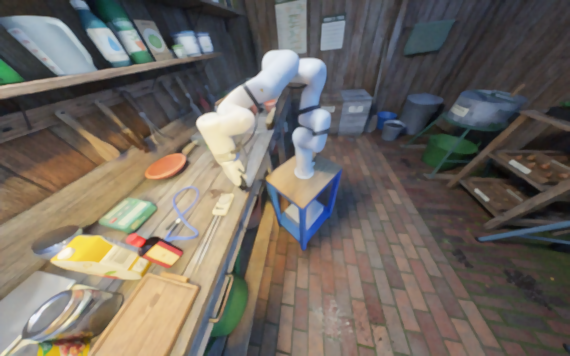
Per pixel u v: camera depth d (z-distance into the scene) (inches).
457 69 77.93
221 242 18.82
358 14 71.59
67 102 20.54
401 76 85.77
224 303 17.68
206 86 44.90
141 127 30.56
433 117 94.32
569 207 43.53
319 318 35.40
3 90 12.87
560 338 29.80
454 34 71.23
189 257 17.83
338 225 52.09
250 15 77.82
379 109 100.17
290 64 17.44
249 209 27.94
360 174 69.54
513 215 39.96
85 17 19.15
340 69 88.04
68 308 11.47
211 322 16.63
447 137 68.10
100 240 13.23
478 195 48.86
